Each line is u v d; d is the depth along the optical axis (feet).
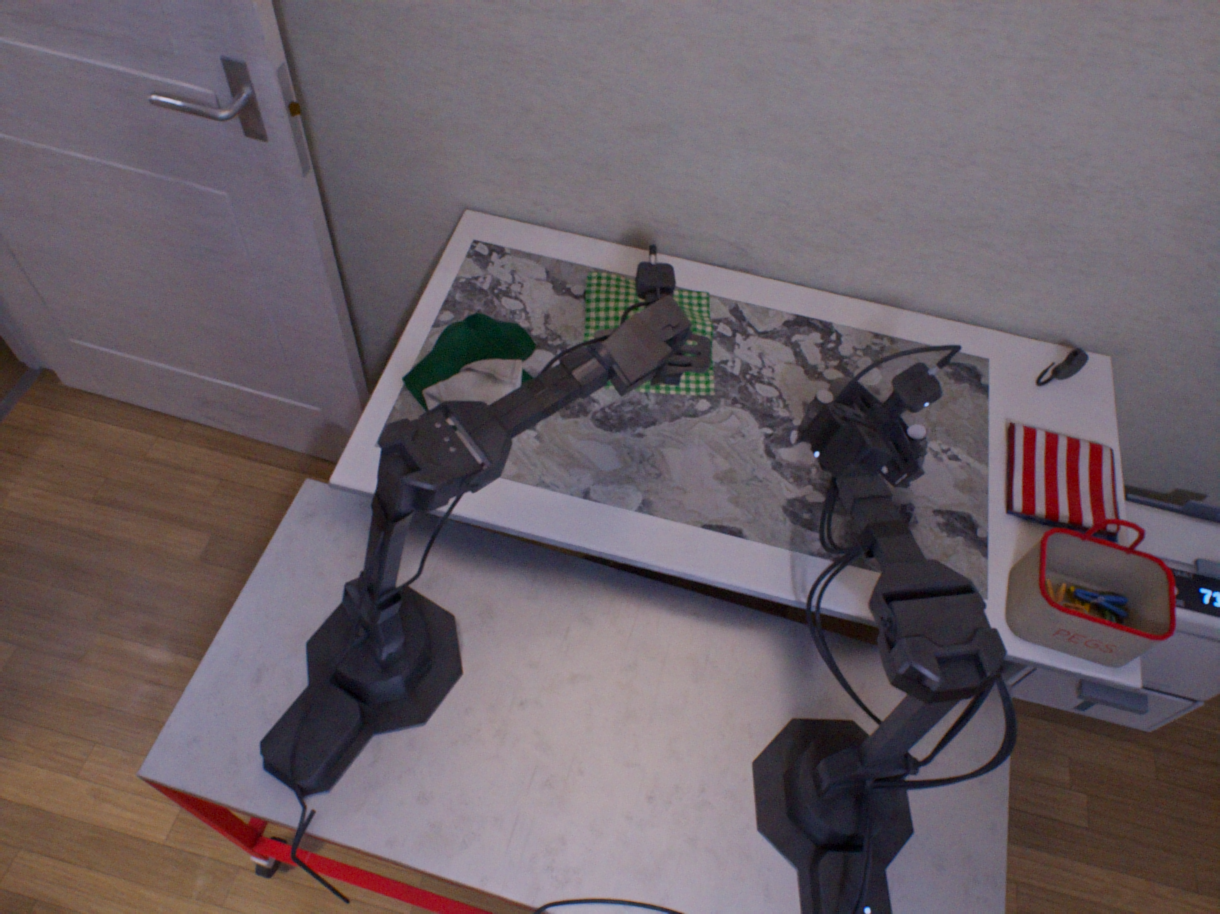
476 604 4.234
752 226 4.934
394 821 3.681
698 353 3.776
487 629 4.170
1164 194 4.207
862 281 5.063
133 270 5.789
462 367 4.557
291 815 3.664
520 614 4.223
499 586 4.294
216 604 6.446
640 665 4.130
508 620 4.202
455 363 4.569
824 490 4.353
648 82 4.376
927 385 3.550
